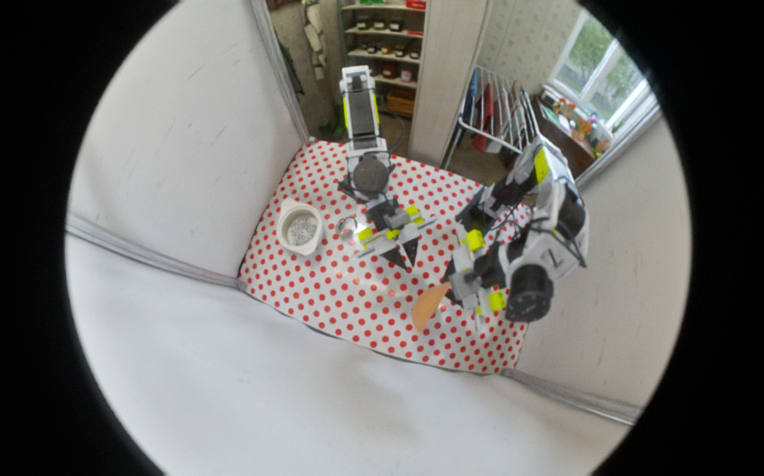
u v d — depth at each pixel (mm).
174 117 213
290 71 799
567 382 277
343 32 1032
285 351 351
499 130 985
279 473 58
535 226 206
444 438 171
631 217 199
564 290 474
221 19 126
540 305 179
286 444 97
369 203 427
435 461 119
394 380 400
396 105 1818
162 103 155
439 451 140
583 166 1116
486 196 589
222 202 514
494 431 175
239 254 673
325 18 790
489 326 623
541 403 256
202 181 401
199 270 438
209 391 111
